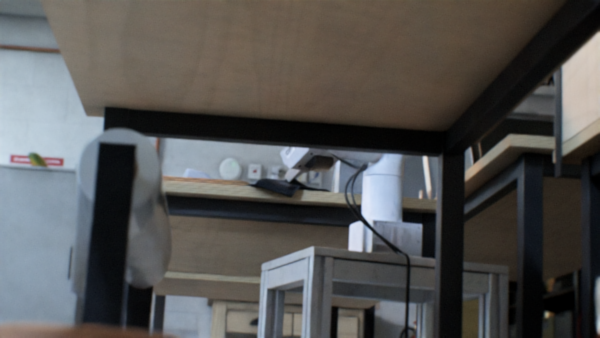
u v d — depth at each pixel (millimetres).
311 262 1925
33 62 6158
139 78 1664
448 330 1793
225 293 2683
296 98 1722
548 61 1347
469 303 10746
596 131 1828
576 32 1241
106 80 1685
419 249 2073
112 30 1451
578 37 1257
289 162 2348
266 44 1471
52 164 6038
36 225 5617
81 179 1166
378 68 1546
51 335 647
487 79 1567
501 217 2872
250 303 5525
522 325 2075
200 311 5917
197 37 1459
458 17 1328
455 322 1796
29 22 6207
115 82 1693
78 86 1727
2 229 5601
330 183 6117
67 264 5584
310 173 6091
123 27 1436
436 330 1807
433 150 1862
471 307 10739
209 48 1502
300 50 1487
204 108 1813
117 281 1107
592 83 1865
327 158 2383
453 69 1530
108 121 1832
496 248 3409
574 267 3729
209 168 6091
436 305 1821
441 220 1832
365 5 1307
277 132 1852
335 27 1389
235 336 5900
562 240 3183
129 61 1582
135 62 1585
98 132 6095
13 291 5537
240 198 2381
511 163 2251
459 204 1840
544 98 6307
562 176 2163
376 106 1741
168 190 2350
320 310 1915
